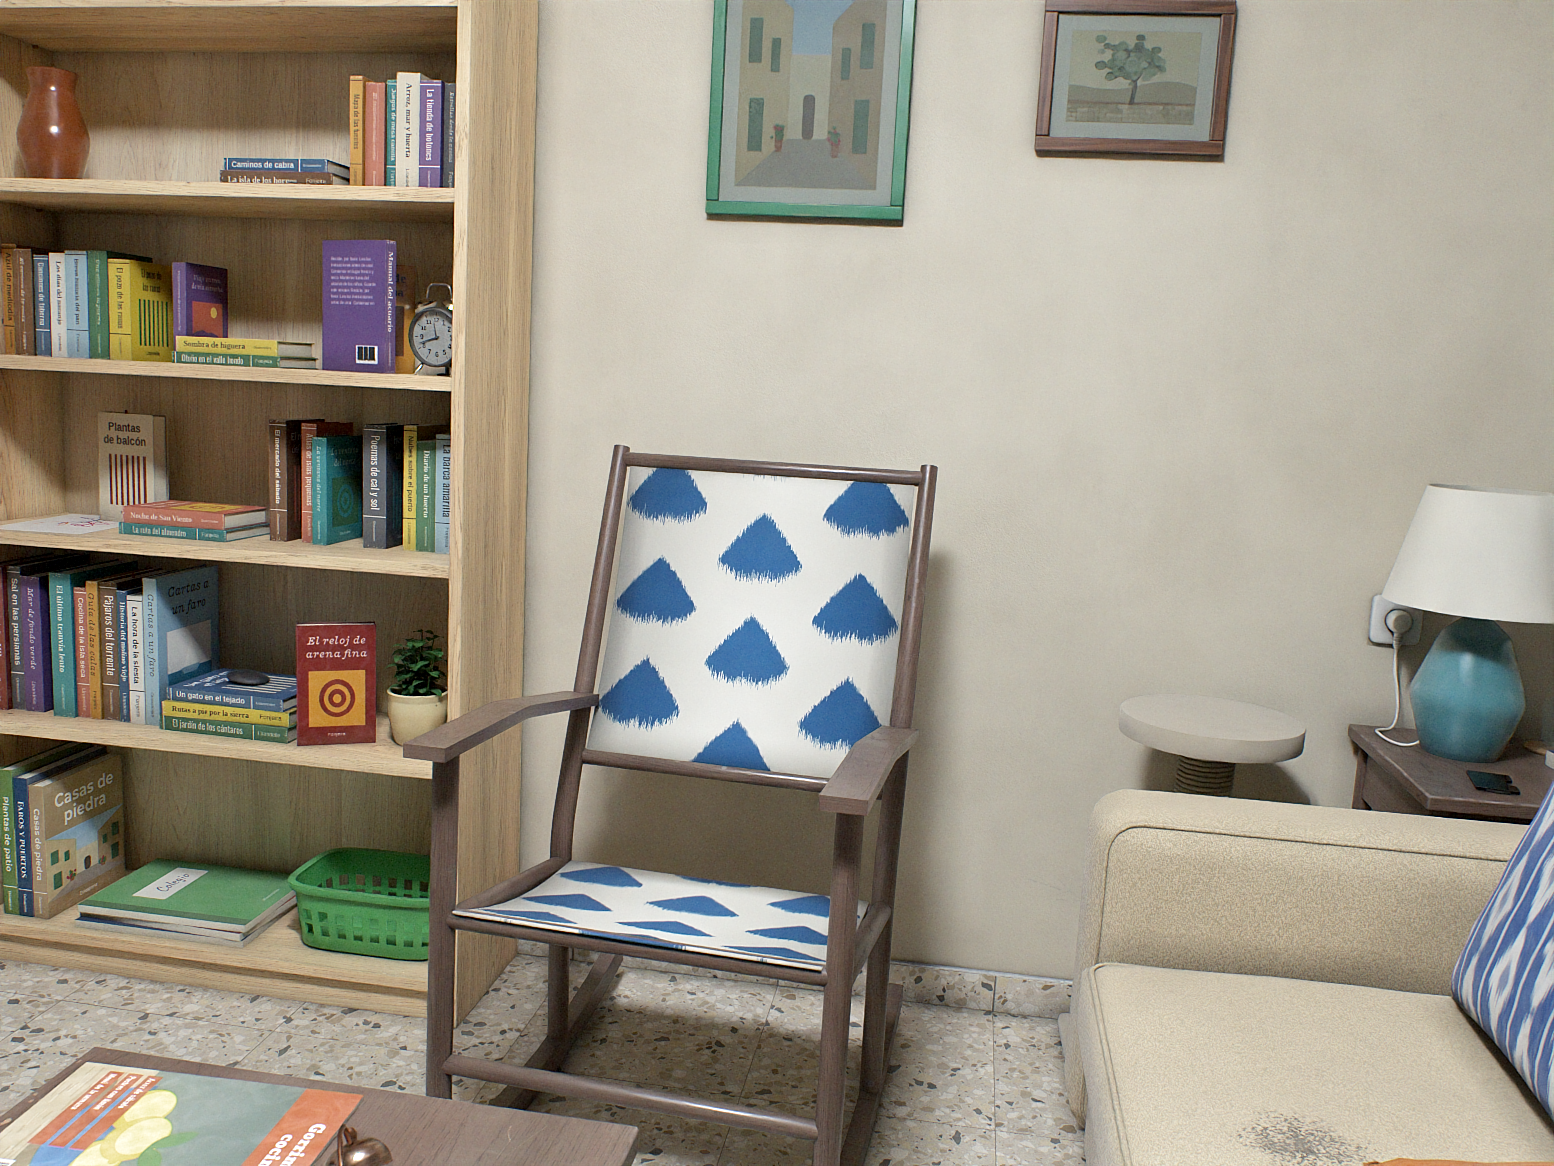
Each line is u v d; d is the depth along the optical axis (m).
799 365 2.236
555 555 2.357
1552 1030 1.216
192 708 2.230
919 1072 2.121
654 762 2.031
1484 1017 1.366
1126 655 2.221
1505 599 1.835
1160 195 2.101
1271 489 2.142
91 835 2.430
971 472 2.216
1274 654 2.181
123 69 2.328
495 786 2.285
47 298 2.247
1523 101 1.995
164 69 2.316
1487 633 1.933
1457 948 1.578
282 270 2.337
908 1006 2.347
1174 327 2.128
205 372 2.081
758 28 2.154
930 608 2.262
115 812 2.497
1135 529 2.187
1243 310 2.107
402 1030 2.167
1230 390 2.129
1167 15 2.051
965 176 2.145
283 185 2.013
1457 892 1.568
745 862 2.387
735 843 2.385
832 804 1.452
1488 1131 1.240
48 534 2.175
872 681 2.015
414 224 2.285
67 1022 2.128
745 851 2.384
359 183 2.106
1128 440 2.167
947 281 2.175
